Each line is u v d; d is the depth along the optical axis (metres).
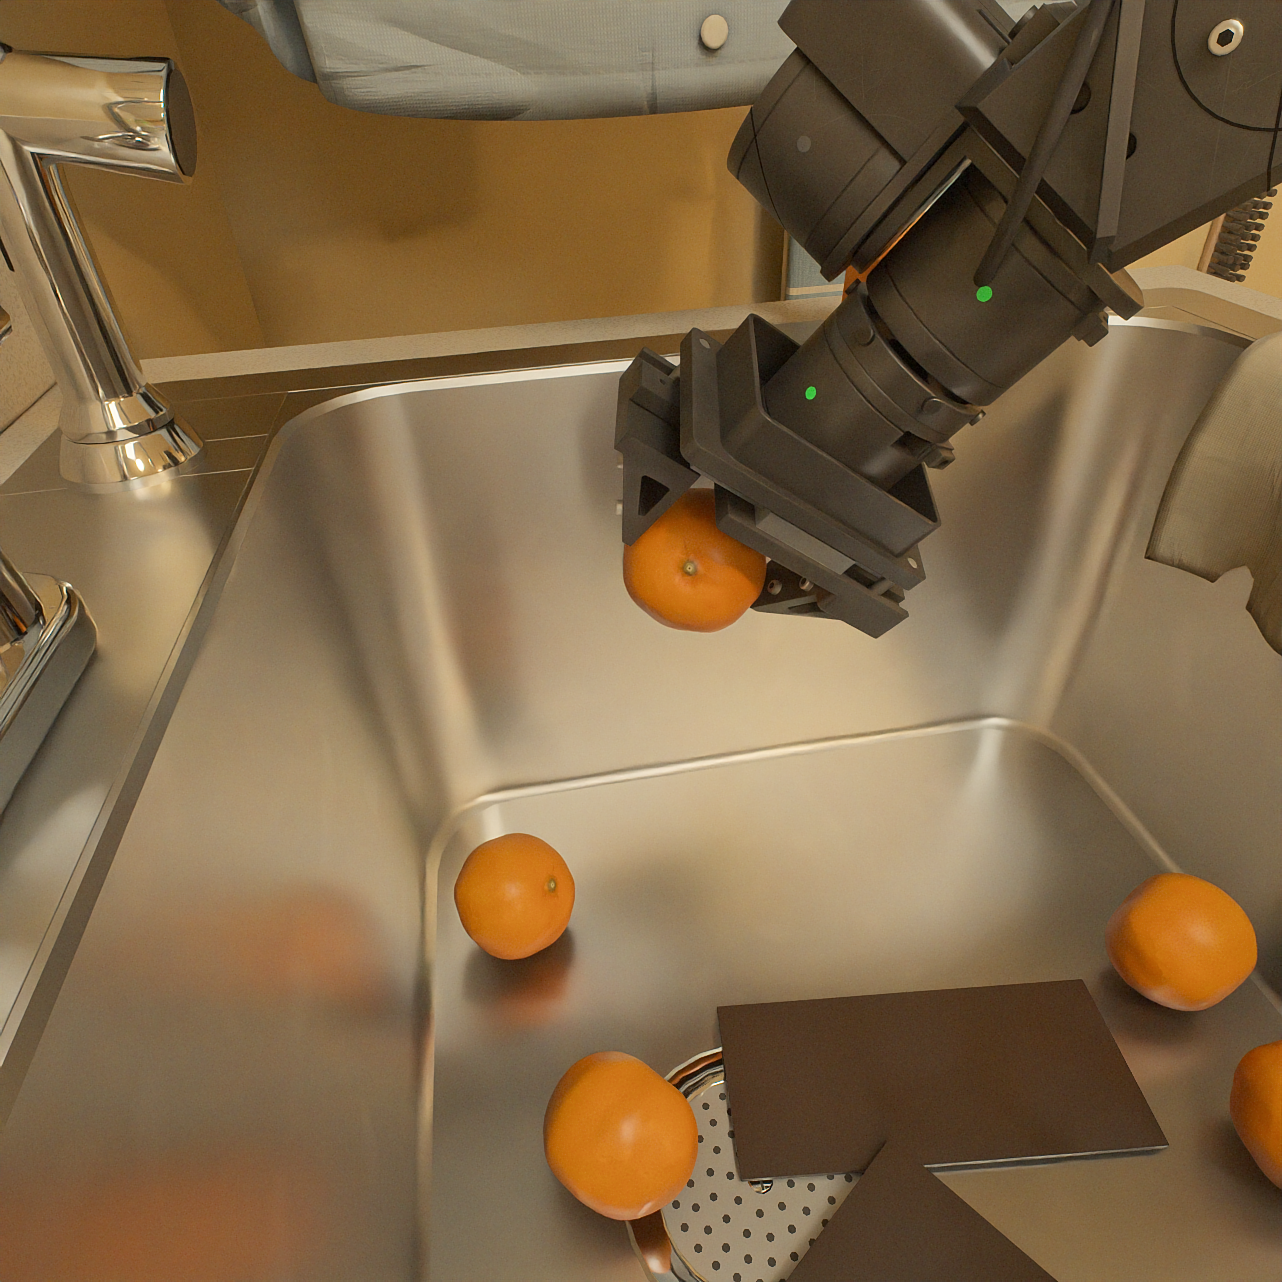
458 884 0.407
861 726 0.538
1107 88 0.189
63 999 0.148
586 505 0.425
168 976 0.184
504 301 0.868
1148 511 0.443
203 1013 0.196
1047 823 0.482
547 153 0.799
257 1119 0.214
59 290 0.271
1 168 0.250
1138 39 0.177
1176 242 0.952
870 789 0.508
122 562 0.259
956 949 0.421
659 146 0.811
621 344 0.409
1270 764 0.388
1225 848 0.417
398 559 0.417
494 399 0.389
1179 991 0.365
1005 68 0.199
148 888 0.182
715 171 0.832
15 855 0.167
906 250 0.250
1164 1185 0.334
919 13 0.209
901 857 0.467
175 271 0.635
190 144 0.269
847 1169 0.338
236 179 0.769
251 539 0.284
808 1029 0.385
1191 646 0.426
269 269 0.816
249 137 0.753
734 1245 0.324
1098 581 0.478
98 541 0.271
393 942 0.376
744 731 0.524
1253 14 0.172
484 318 0.875
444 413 0.389
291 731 0.291
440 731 0.475
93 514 0.286
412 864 0.441
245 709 0.253
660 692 0.496
